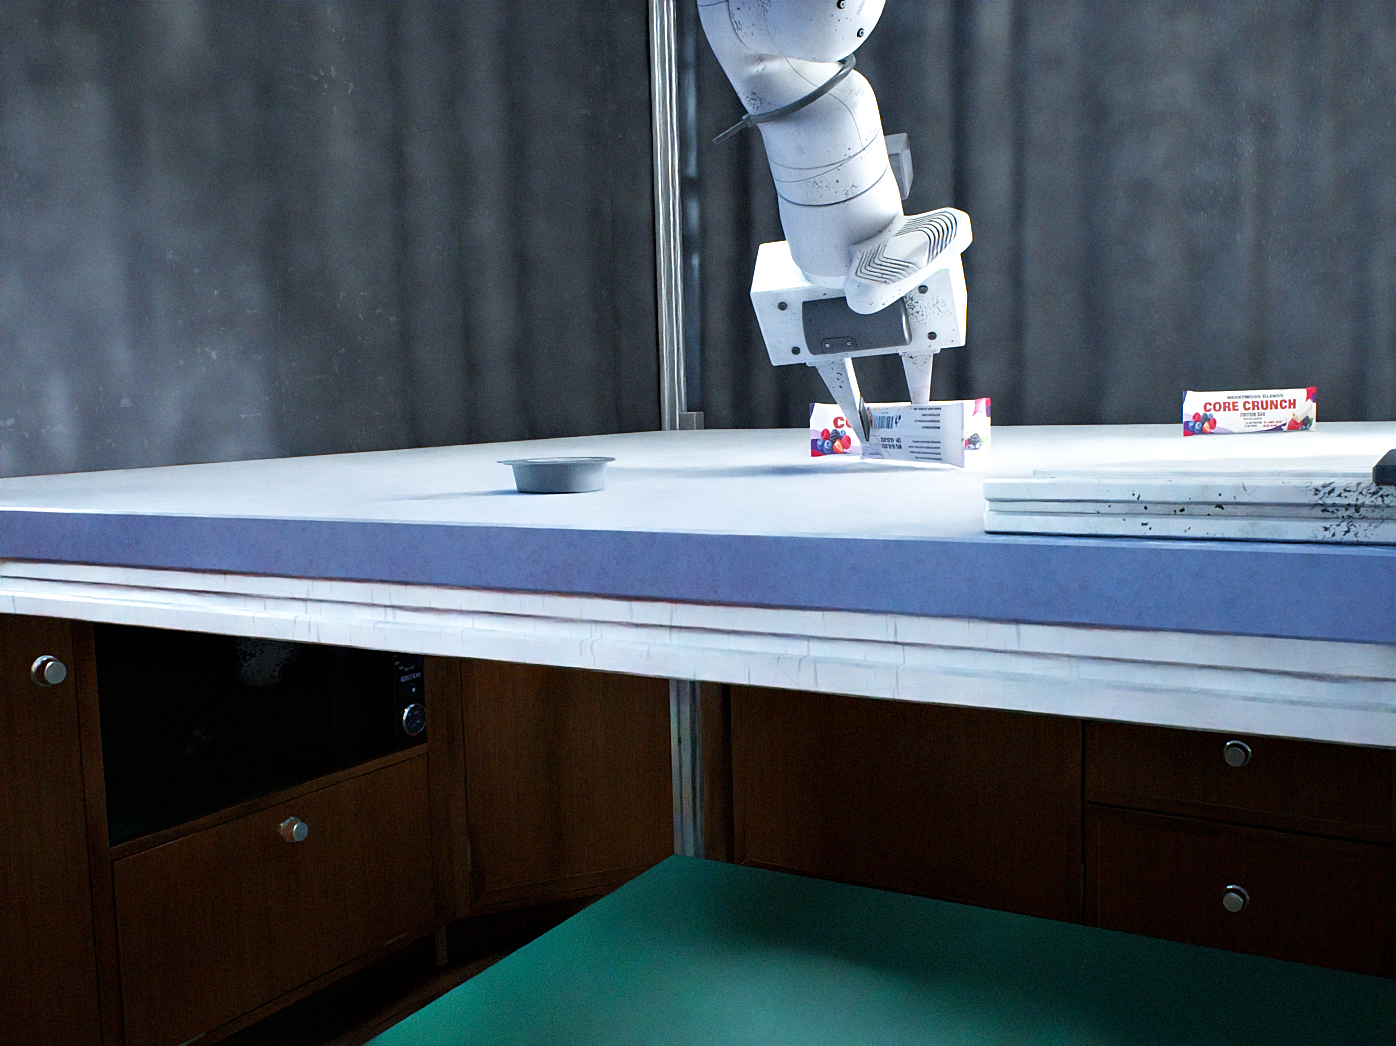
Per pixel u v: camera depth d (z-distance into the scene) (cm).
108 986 163.4
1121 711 46.1
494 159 167.0
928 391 91.8
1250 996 152.4
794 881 192.0
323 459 129.6
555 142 178.4
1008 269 176.8
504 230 168.6
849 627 51.0
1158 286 166.4
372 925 200.8
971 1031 145.9
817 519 55.5
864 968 162.5
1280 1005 150.0
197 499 77.9
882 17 182.6
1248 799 185.8
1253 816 185.6
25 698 153.3
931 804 212.1
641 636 56.8
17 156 112.0
